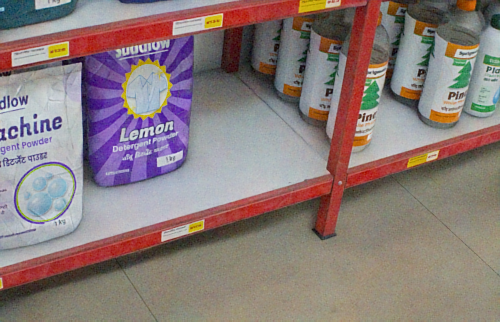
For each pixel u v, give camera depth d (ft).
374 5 4.310
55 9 3.557
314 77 5.122
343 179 4.958
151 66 4.378
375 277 4.945
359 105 4.673
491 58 5.337
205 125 5.198
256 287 4.787
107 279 4.716
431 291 4.890
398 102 5.644
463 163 5.973
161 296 4.656
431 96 5.326
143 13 3.713
